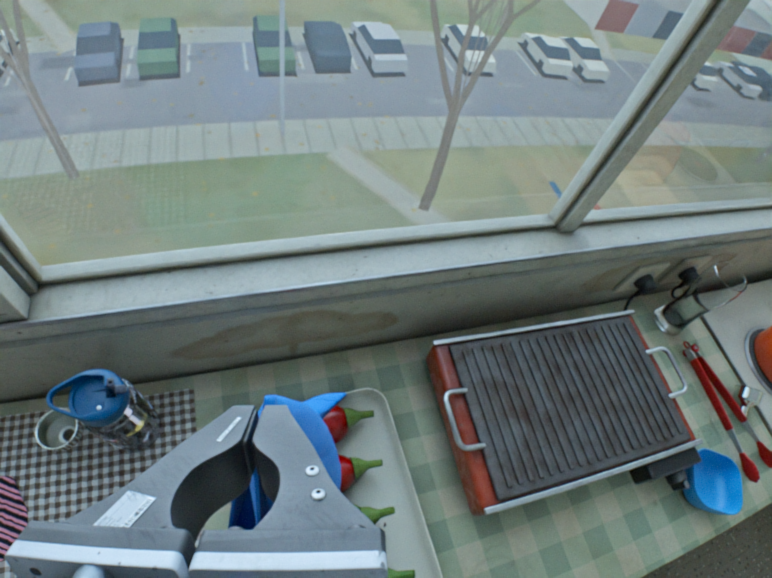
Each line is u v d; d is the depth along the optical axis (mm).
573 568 562
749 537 1451
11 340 465
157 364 593
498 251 635
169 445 567
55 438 520
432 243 622
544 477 549
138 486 116
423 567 535
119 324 498
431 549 533
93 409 443
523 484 539
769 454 687
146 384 607
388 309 633
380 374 679
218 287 525
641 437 599
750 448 711
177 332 534
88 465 532
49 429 518
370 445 613
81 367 545
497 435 571
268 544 89
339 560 86
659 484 649
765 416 764
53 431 521
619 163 561
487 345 646
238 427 144
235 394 623
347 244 584
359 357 689
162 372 619
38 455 525
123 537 89
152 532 90
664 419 623
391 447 614
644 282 772
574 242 675
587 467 565
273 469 130
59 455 531
